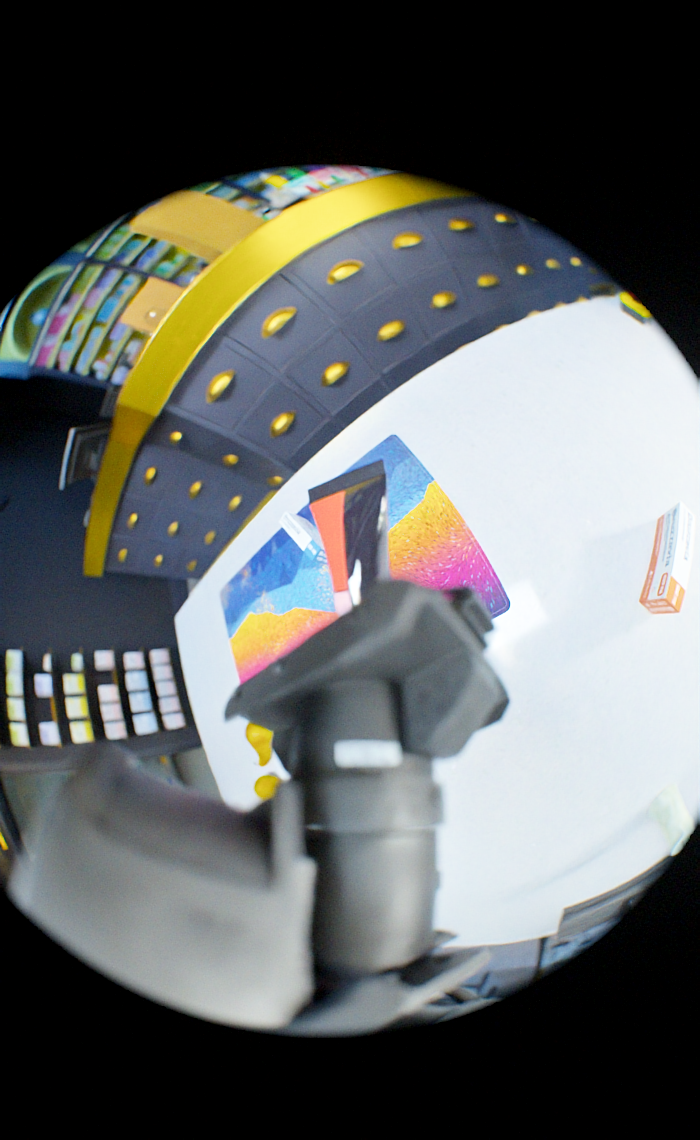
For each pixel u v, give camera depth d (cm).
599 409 12.1
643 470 9.6
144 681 144.3
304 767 6.9
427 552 29.7
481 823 20.7
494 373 21.6
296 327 39.1
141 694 137.9
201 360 38.9
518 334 16.5
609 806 8.9
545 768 17.6
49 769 70.4
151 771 253.7
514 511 22.8
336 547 14.3
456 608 8.1
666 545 7.6
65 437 155.0
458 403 26.0
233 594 55.3
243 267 17.1
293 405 63.3
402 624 5.4
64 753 81.5
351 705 7.9
